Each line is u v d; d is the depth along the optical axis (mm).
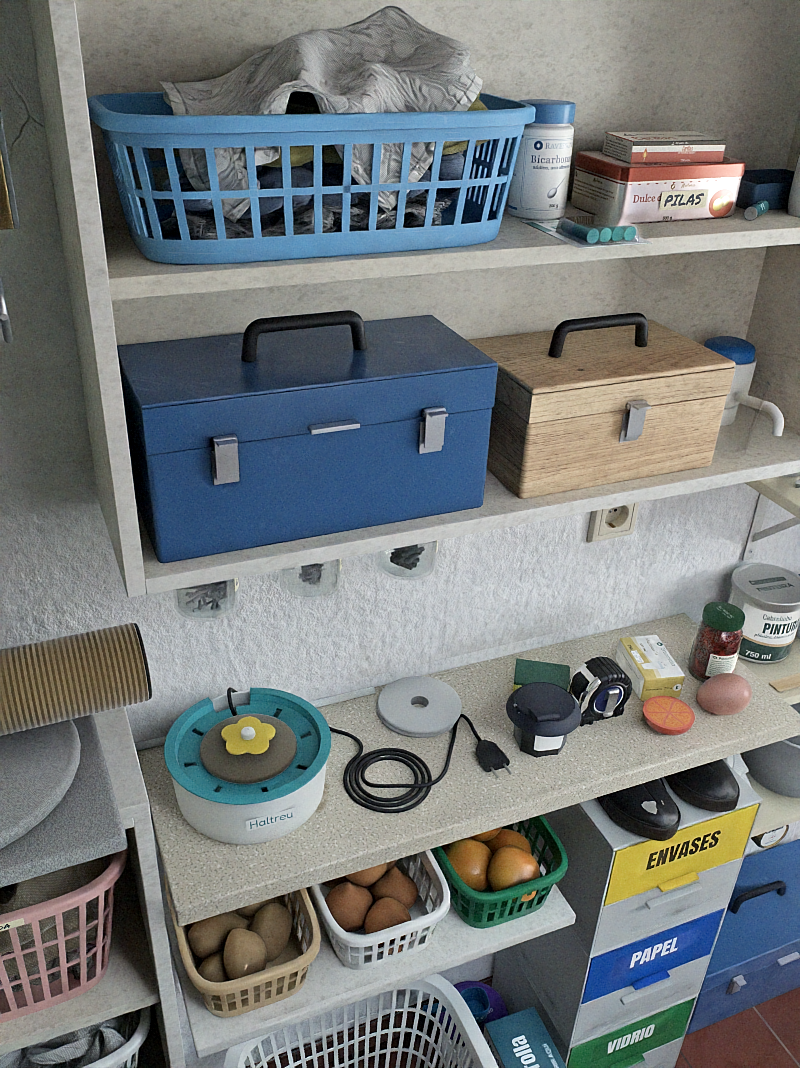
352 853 1117
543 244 917
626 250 949
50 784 947
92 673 988
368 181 828
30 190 890
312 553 967
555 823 1504
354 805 1181
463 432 990
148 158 886
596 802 1422
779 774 1655
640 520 1423
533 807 1201
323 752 1143
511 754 1268
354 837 1138
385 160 828
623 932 1475
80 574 1108
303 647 1293
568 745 1286
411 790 1199
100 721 1083
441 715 1306
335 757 1252
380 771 1233
